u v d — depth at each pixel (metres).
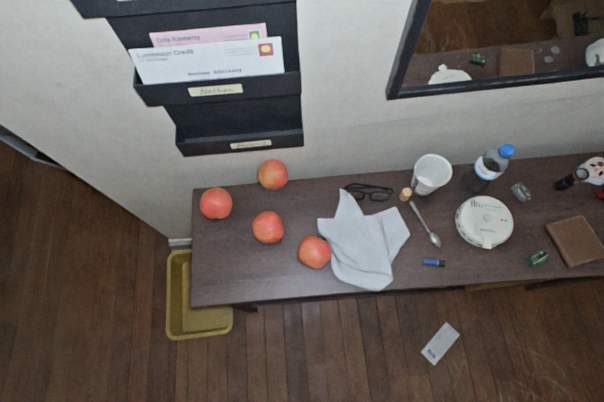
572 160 1.078
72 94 0.740
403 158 1.128
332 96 0.808
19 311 1.793
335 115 0.878
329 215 1.052
